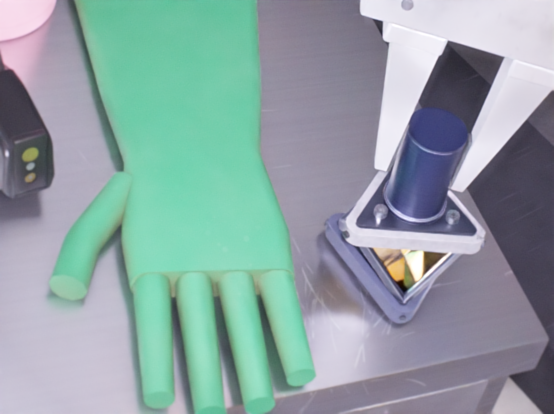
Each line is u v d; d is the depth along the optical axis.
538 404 1.681
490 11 0.662
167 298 0.737
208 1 0.919
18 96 0.770
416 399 0.782
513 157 1.848
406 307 0.771
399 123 0.723
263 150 0.853
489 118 0.717
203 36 0.891
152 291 0.735
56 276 0.734
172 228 0.764
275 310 0.746
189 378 0.712
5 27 0.869
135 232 0.759
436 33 0.671
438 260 0.772
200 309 0.733
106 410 0.701
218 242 0.764
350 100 0.900
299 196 0.832
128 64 0.859
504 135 0.724
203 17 0.906
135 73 0.854
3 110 0.760
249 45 0.893
